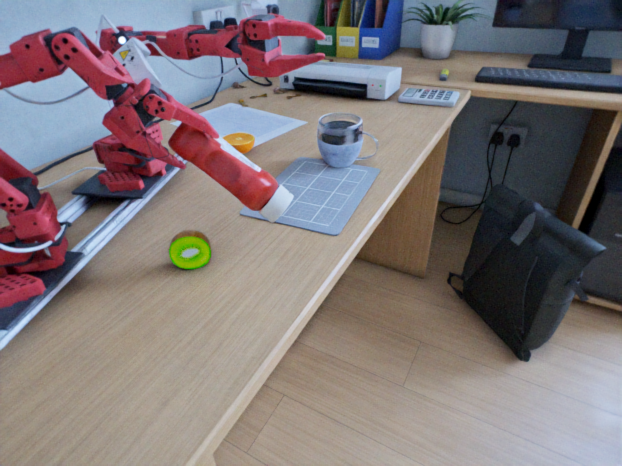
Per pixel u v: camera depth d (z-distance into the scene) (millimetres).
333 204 674
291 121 1028
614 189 1213
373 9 1625
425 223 1468
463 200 2025
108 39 562
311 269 540
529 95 1143
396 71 1152
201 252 537
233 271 543
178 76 1157
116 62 428
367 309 1477
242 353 430
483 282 1351
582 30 1335
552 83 1162
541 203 1859
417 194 1425
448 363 1271
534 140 1740
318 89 1203
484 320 1399
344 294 1547
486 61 1479
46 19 824
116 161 700
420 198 1427
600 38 1464
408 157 821
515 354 1274
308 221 634
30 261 489
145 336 455
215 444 365
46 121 873
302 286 513
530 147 1762
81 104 930
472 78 1295
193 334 454
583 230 1369
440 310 1459
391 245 1597
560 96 1110
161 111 424
